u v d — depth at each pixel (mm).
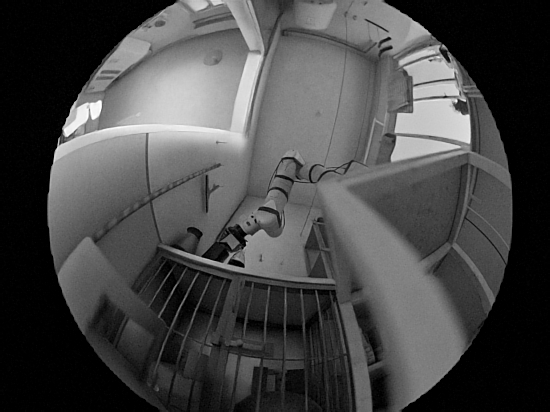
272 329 662
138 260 339
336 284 285
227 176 1260
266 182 2295
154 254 440
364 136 1885
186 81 1471
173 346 301
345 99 1650
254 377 254
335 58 1304
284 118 1857
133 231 319
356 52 1141
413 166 144
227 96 1688
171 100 1607
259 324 652
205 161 789
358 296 281
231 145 1158
